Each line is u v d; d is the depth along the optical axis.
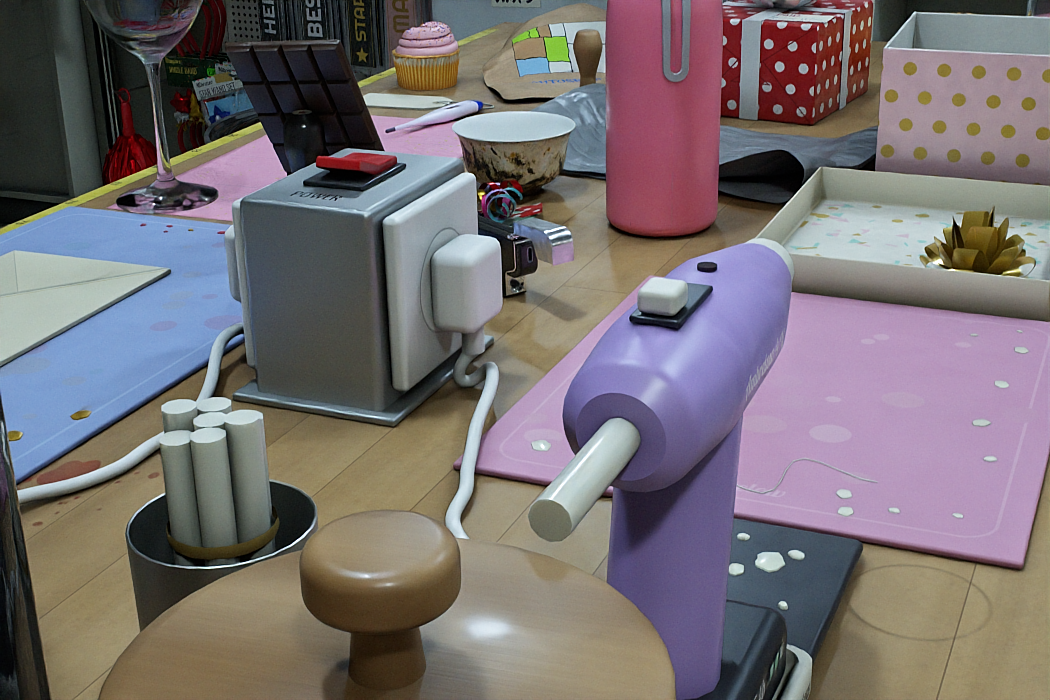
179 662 0.290
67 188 3.942
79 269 0.878
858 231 0.928
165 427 0.444
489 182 0.964
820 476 0.618
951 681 0.488
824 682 0.489
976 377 0.710
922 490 0.605
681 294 0.383
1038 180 0.957
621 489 0.417
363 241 0.657
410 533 0.278
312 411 0.695
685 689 0.419
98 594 0.550
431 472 0.637
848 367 0.725
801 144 1.116
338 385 0.691
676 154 0.905
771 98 1.201
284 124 0.870
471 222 0.727
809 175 0.981
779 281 0.443
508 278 0.831
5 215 4.077
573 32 1.394
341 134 0.889
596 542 0.578
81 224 0.973
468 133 1.038
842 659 0.501
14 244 0.937
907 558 0.562
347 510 0.607
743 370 0.392
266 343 0.699
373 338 0.674
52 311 0.813
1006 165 0.961
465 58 1.483
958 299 0.795
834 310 0.797
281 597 0.311
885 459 0.631
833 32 1.196
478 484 0.626
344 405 0.694
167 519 0.474
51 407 0.701
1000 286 0.784
